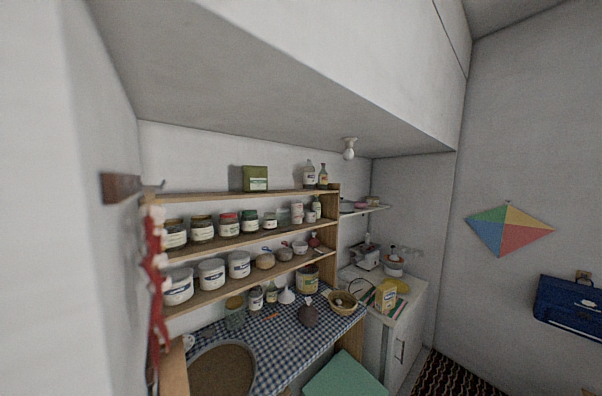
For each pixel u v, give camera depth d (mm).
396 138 909
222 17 237
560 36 931
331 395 900
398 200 1592
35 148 155
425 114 771
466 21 1024
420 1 616
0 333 153
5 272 152
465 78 1189
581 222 917
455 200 1309
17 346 160
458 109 1157
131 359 306
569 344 968
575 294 855
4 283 152
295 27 308
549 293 916
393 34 523
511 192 1096
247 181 821
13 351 159
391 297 1080
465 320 1307
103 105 262
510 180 1096
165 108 549
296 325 898
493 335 1197
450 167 1290
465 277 1292
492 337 1202
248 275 857
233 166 893
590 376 924
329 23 357
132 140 508
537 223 1014
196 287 759
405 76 605
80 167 172
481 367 1255
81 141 179
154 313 289
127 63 334
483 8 957
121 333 261
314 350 768
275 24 284
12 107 145
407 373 1287
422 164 1428
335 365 1046
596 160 875
